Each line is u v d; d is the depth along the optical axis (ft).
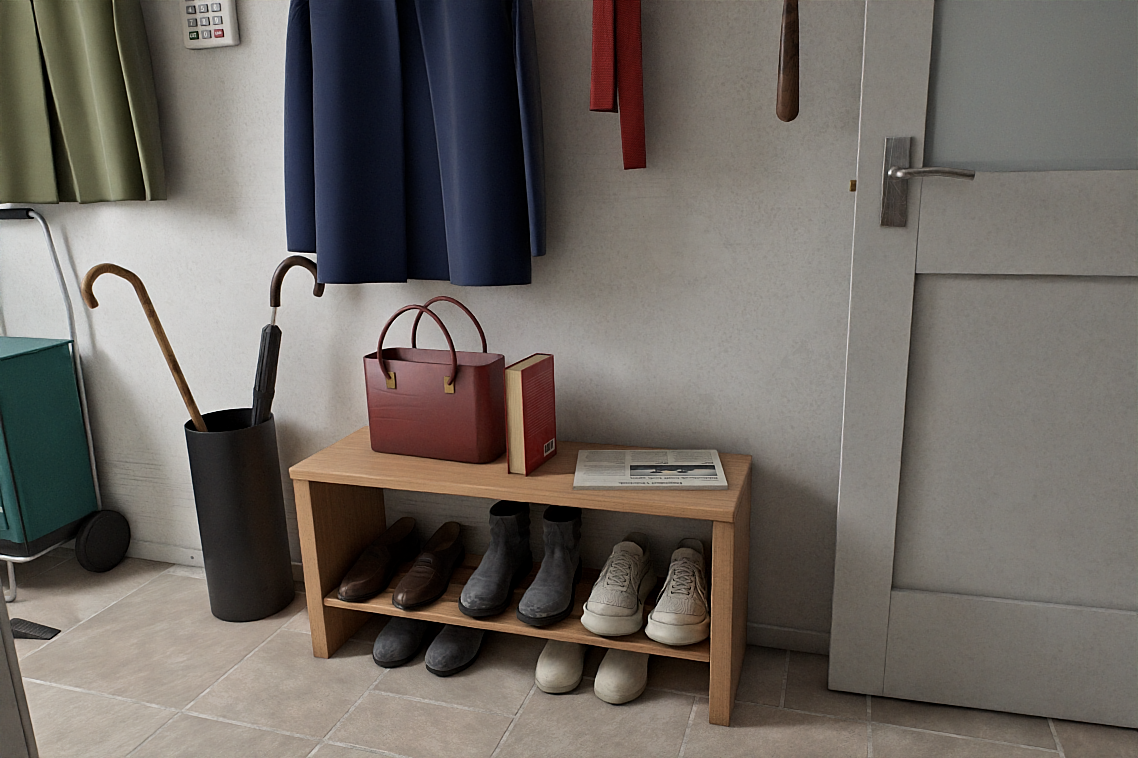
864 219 4.871
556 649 5.897
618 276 5.894
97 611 6.949
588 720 5.447
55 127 6.866
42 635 6.540
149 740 5.351
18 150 6.769
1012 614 5.207
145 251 7.042
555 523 5.977
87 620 6.809
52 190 6.889
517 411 5.481
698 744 5.197
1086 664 5.163
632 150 5.263
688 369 5.909
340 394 6.815
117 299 7.254
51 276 7.411
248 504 6.526
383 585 6.182
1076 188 4.551
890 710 5.465
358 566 6.227
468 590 5.827
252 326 6.907
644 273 5.834
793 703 5.562
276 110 6.362
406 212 6.132
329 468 5.800
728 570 5.081
